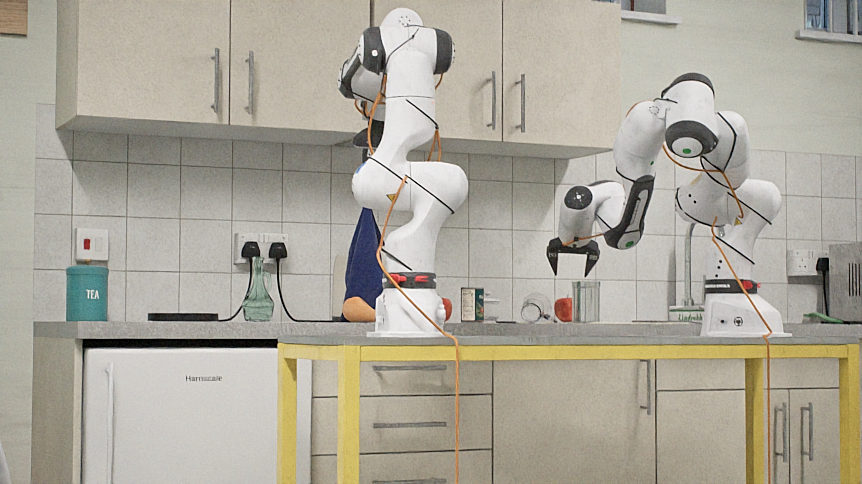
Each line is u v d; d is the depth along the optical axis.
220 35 3.875
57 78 3.965
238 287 4.176
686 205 3.606
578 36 4.329
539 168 4.599
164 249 4.093
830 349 3.499
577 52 4.325
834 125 5.089
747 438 3.860
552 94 4.283
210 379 3.492
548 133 4.271
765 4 4.991
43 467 3.738
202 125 3.884
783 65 5.010
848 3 5.419
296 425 3.295
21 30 3.939
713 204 3.565
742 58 4.940
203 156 4.152
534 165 4.592
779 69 5.002
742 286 3.477
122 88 3.760
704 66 4.875
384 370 3.679
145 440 3.421
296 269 4.251
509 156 4.557
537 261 4.580
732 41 4.927
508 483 3.852
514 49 4.238
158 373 3.441
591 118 4.334
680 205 3.619
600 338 3.221
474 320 4.133
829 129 5.079
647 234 4.754
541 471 3.894
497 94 4.208
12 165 3.932
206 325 3.494
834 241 5.067
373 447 3.699
